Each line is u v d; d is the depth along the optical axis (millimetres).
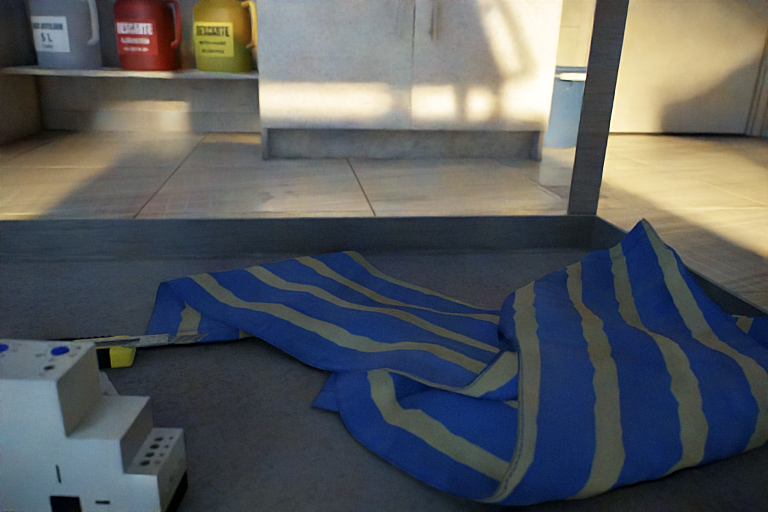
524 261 565
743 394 306
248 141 2006
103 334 401
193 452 289
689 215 1259
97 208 1171
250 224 546
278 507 257
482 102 1712
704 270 940
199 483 269
